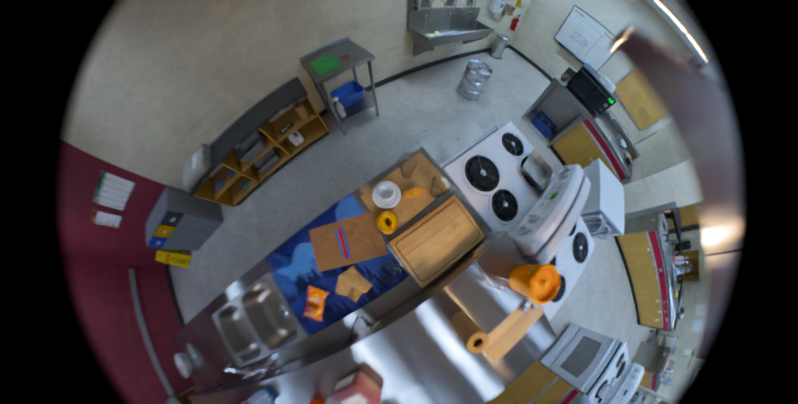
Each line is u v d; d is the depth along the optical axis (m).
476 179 0.903
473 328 0.444
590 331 0.948
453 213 0.820
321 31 1.127
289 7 0.747
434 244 0.780
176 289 1.303
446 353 0.543
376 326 0.623
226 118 1.152
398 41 1.730
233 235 1.668
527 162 0.940
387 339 0.566
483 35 1.818
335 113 1.635
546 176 0.910
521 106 2.285
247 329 0.780
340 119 1.826
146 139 0.497
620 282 1.394
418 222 0.808
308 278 0.762
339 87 1.810
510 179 0.920
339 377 0.497
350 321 0.708
